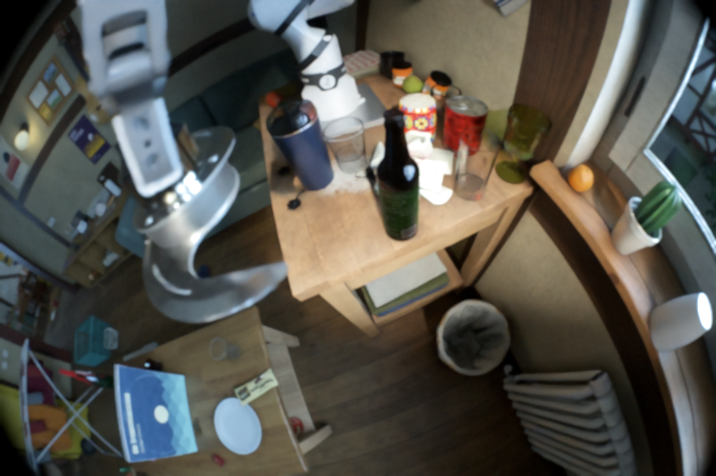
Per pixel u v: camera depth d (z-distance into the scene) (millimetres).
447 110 411
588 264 366
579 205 320
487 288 904
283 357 975
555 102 294
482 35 347
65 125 670
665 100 123
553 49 229
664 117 141
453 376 960
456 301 1128
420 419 888
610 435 228
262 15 314
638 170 237
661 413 152
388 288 858
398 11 529
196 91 1255
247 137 1380
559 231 428
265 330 858
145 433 376
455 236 536
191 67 1089
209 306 80
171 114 1090
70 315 1567
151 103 52
